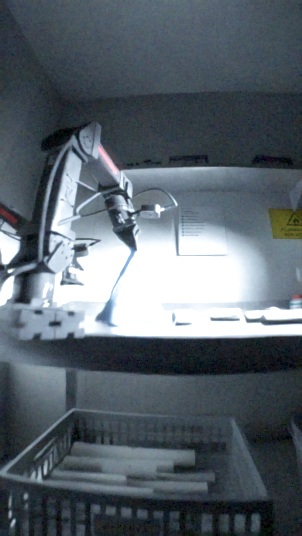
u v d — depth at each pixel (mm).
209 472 589
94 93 1344
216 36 955
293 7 784
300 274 962
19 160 1053
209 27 910
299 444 515
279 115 1234
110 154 1229
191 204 1100
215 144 1195
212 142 1200
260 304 932
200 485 507
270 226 1041
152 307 529
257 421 820
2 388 902
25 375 943
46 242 322
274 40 952
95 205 1141
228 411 843
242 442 563
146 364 347
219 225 1053
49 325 271
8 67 863
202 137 1216
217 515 335
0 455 805
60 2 783
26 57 966
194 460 616
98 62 1112
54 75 1181
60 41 970
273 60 1069
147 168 913
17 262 339
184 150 1196
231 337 313
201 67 1150
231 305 942
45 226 318
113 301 499
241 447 582
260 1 774
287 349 301
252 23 876
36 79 1078
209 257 1025
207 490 511
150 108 1321
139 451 651
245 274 992
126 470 544
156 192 1133
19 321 242
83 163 412
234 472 583
